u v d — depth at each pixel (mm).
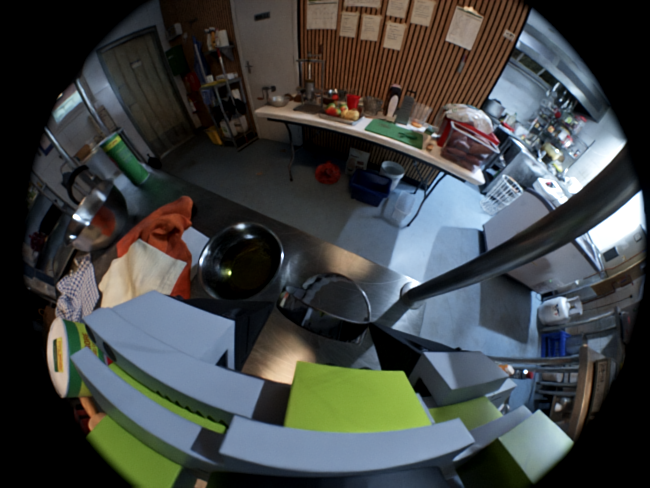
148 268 202
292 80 1272
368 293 241
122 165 256
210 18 650
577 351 504
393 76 969
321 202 1525
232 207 303
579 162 925
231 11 614
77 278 157
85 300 152
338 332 88
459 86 808
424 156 818
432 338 995
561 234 51
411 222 1404
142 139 1431
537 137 1536
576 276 678
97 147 726
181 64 1116
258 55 1079
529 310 1107
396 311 230
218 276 213
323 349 199
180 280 215
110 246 229
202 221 282
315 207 1488
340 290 240
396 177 1491
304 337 204
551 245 59
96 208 218
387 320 223
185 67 1196
